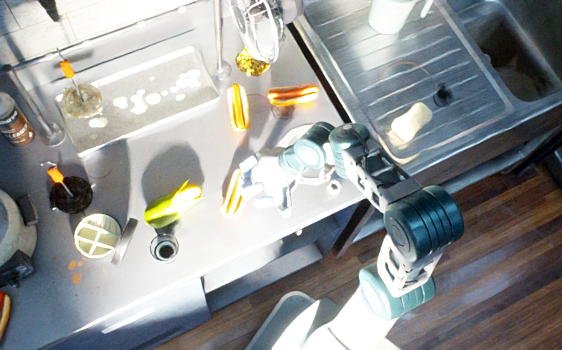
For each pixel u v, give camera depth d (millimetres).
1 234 1172
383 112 1520
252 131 1453
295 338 1253
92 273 1298
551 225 2401
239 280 2110
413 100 1540
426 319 2222
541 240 2374
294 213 1384
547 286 2306
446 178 1762
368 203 1674
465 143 1498
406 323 2211
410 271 968
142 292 1291
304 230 1793
